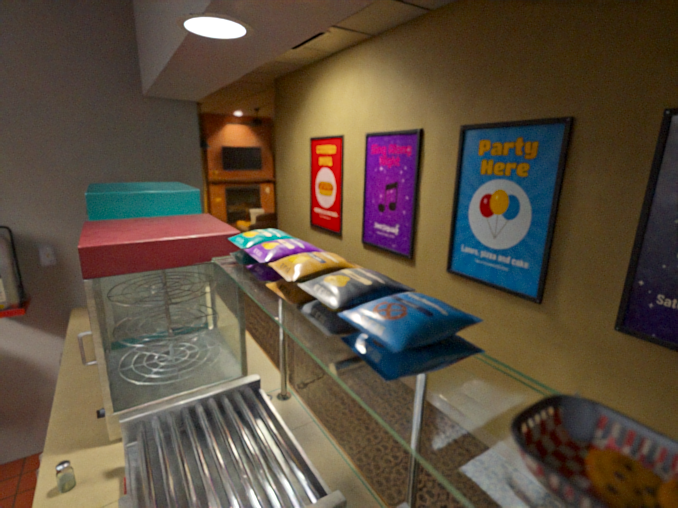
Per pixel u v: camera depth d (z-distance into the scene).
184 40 1.088
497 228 2.135
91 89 2.019
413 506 0.798
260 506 0.806
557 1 1.732
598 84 1.632
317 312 0.692
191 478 0.876
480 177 2.191
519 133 1.955
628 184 1.583
